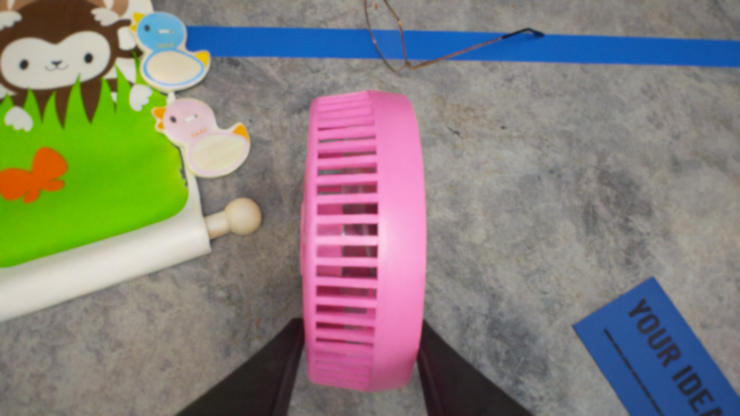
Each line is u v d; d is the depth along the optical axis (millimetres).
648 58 470
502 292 380
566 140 431
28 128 380
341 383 173
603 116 443
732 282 398
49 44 409
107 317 349
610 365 366
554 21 476
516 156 421
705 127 448
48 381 332
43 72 401
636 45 474
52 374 333
